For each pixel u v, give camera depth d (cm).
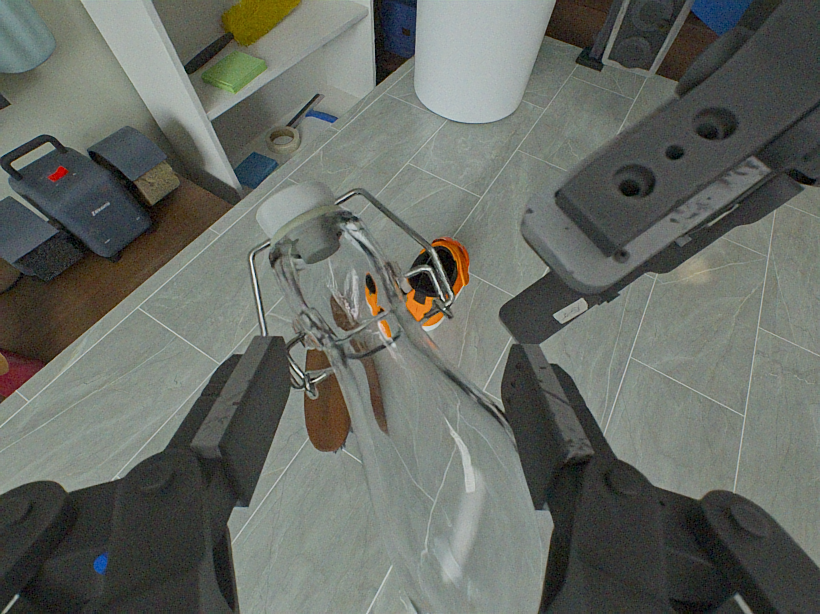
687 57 89.1
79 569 5.7
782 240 57.2
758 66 5.6
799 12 5.1
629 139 6.0
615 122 69.5
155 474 5.9
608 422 42.1
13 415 39.1
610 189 5.9
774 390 45.1
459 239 53.9
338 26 101.8
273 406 9.3
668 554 6.0
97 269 79.0
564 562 7.0
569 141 66.0
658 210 5.6
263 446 8.7
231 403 7.6
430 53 59.3
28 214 64.2
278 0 96.3
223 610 5.3
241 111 112.6
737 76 5.8
